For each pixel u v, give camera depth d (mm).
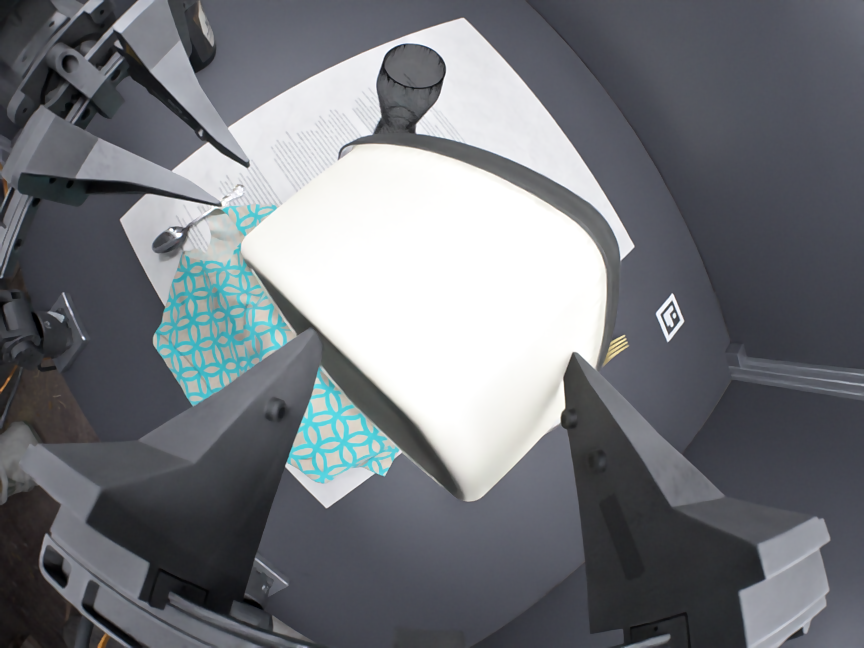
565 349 94
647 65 380
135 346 330
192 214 346
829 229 260
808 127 213
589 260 86
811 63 148
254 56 350
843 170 193
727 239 464
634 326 496
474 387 74
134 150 316
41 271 278
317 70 374
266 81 358
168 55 73
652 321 507
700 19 247
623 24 354
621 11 337
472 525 439
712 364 559
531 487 459
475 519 440
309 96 374
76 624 585
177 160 335
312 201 110
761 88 245
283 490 379
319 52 373
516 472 452
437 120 414
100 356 315
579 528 487
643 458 60
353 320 78
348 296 81
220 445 56
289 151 372
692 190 474
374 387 87
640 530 56
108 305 318
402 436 128
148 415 335
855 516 158
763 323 471
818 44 119
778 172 302
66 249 293
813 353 374
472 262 82
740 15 191
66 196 80
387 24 393
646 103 437
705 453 501
